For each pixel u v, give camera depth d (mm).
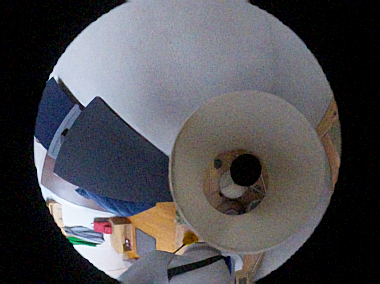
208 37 87
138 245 720
